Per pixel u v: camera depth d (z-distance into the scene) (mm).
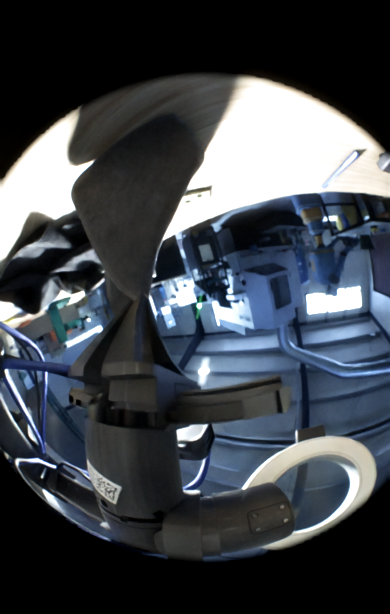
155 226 102
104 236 93
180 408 68
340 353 4068
